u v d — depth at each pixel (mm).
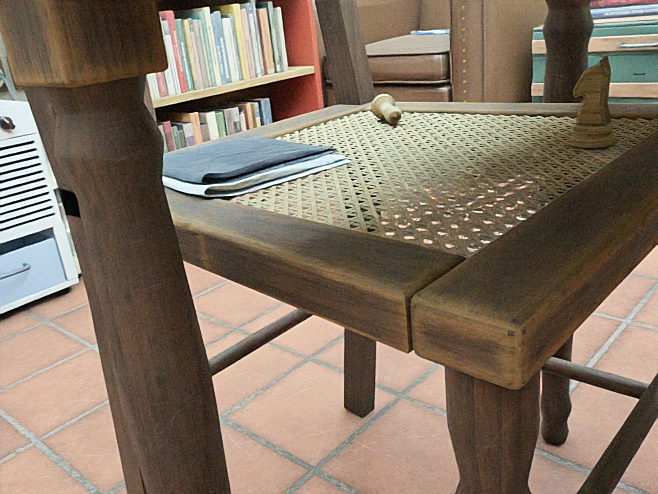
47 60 261
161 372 323
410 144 543
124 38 273
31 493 862
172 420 333
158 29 284
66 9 253
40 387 1112
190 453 345
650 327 1090
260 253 336
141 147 288
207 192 442
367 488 803
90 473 886
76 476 884
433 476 811
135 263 304
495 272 276
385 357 1085
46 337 1289
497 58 1819
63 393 1086
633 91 1709
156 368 322
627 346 1043
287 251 325
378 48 2081
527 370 243
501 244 304
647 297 1189
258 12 1897
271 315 1276
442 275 286
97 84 272
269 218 379
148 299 310
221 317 1291
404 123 632
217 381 1069
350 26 719
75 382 1115
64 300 1454
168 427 334
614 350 1036
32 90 492
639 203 337
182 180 460
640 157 417
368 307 284
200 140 1809
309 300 317
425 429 898
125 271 304
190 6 1968
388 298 272
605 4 1809
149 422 332
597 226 313
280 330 739
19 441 973
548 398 821
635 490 758
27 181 1370
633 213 325
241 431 937
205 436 349
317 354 1117
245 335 1209
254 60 1918
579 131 466
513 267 279
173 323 320
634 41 1667
